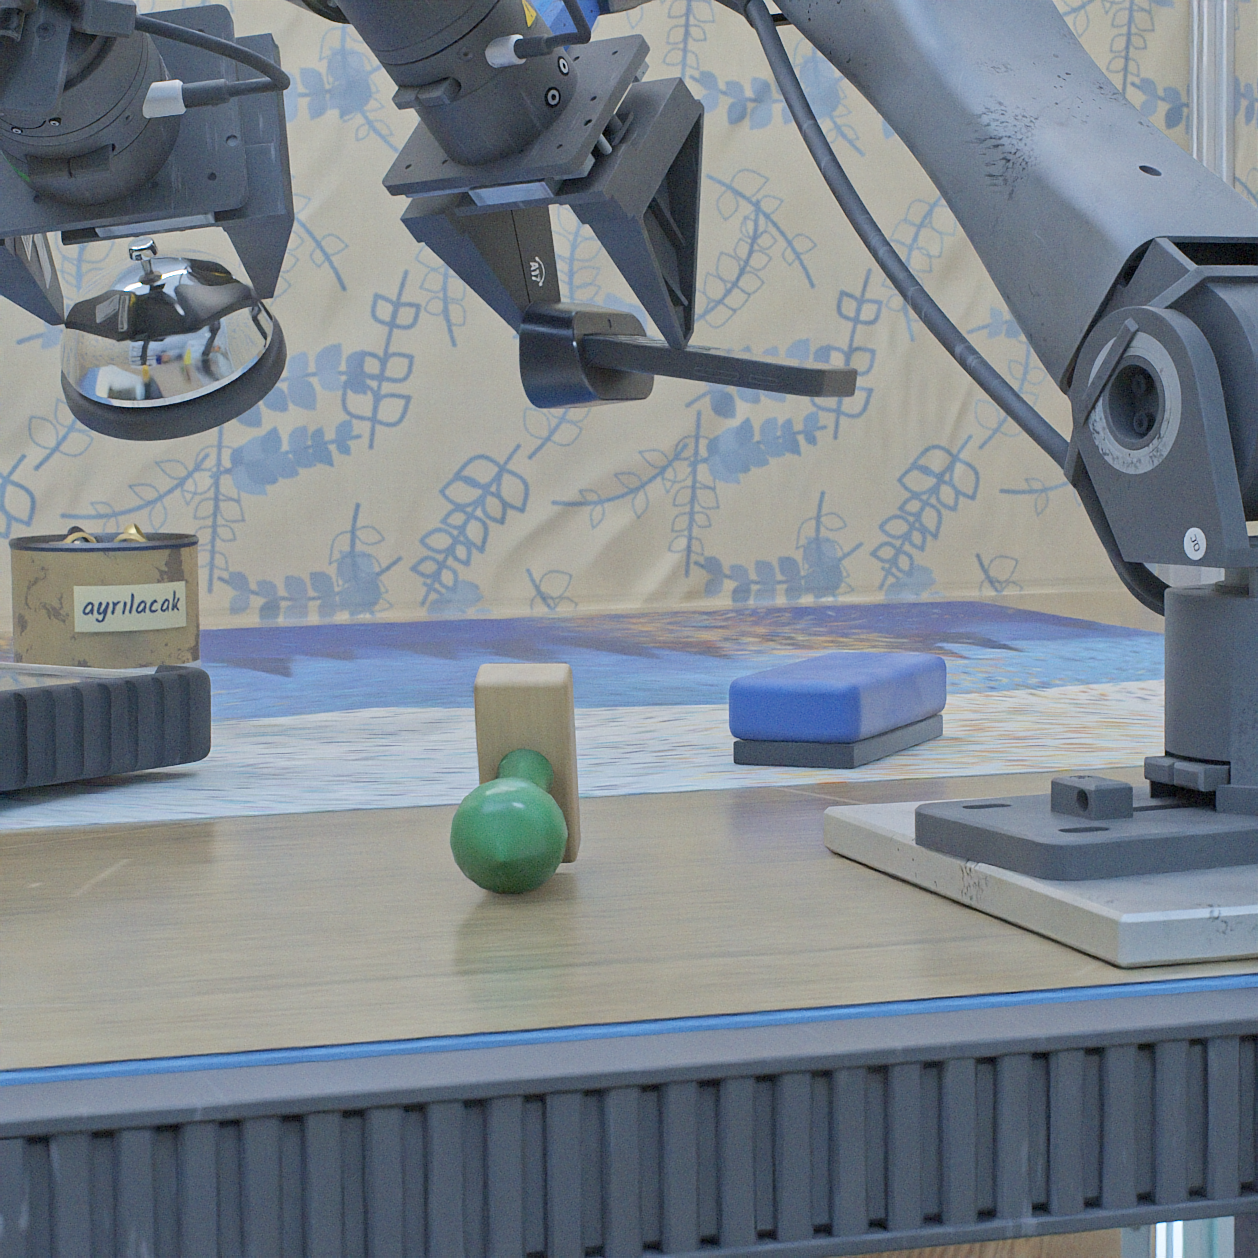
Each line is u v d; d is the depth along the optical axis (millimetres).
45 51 997
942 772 1082
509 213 1331
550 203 1260
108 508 1702
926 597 1839
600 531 1786
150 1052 666
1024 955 760
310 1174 642
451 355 1752
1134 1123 697
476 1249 657
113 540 1500
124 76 1029
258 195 1108
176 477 1712
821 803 1017
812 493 1822
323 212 1725
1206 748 836
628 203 1252
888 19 939
